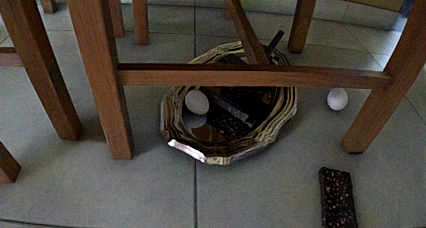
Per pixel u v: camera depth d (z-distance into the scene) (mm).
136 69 294
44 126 463
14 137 441
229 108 460
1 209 347
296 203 382
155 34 724
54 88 349
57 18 783
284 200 385
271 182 407
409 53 282
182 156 433
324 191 382
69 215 351
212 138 463
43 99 364
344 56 711
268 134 438
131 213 359
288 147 459
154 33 728
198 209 369
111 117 339
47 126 463
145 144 447
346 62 687
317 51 716
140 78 302
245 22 399
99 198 372
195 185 397
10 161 367
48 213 350
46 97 361
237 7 442
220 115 506
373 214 372
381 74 324
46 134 450
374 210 376
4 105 497
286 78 316
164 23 776
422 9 240
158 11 839
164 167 416
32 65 316
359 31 855
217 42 710
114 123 348
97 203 367
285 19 859
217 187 395
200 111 483
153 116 495
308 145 465
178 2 875
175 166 418
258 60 322
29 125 463
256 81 317
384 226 357
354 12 863
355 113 536
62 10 828
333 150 459
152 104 519
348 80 323
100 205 365
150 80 305
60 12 816
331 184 390
